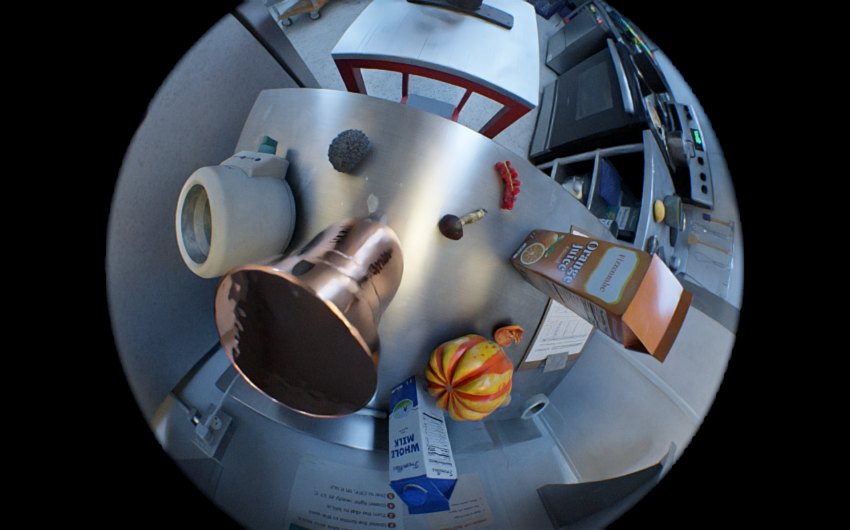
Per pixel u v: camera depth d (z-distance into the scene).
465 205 0.236
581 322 0.326
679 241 0.335
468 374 0.191
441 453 0.175
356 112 0.185
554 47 0.616
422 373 0.306
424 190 0.225
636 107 0.220
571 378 0.404
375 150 0.204
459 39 0.143
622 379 0.243
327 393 0.061
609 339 0.335
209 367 0.206
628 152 0.366
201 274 0.097
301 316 0.051
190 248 0.095
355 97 0.178
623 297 0.091
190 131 0.073
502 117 0.251
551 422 0.381
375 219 0.211
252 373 0.056
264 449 0.147
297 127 0.178
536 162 1.079
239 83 0.107
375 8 0.100
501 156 0.209
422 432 0.193
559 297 0.188
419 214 0.233
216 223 0.090
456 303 0.273
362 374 0.059
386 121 0.194
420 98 0.643
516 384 0.355
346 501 0.127
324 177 0.205
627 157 0.445
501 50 0.151
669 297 0.060
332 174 0.205
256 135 0.166
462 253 0.253
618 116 0.328
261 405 0.219
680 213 0.228
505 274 0.270
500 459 0.285
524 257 0.232
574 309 0.169
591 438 0.225
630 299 0.085
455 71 0.168
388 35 0.132
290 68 0.191
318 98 0.169
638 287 0.082
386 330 0.272
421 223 0.236
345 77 0.197
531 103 0.184
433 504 0.102
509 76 0.168
